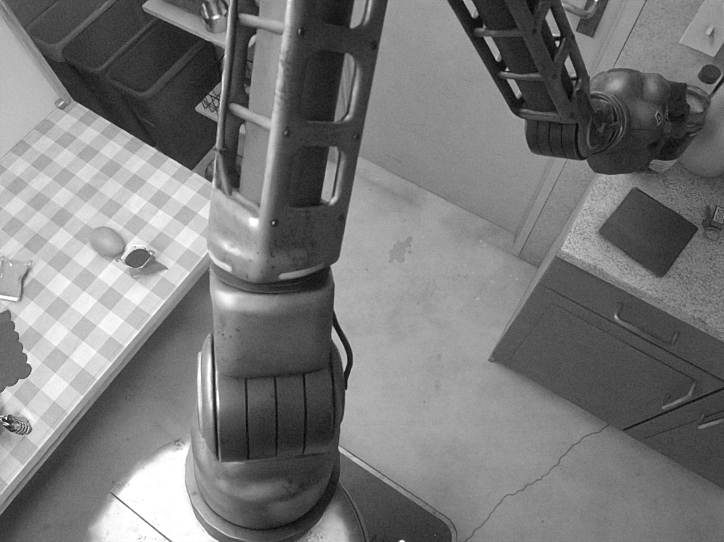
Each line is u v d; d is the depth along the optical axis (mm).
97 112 2202
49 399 1075
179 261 1197
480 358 1891
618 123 665
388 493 1454
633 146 762
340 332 523
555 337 1412
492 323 1943
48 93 1355
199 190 1275
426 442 1777
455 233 2100
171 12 1546
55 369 1101
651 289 1018
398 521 1424
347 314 1973
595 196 1108
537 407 1814
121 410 1848
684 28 1043
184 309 1999
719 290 1013
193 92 2003
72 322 1143
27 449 1034
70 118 1380
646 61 1143
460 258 2055
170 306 1207
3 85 1244
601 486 1703
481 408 1818
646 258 1031
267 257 418
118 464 1773
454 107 1710
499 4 498
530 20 498
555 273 1180
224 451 486
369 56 398
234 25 410
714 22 969
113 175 1300
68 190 1286
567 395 1683
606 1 1164
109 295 1167
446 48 1534
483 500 1698
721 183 1113
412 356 1901
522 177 1795
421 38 1556
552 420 1795
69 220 1251
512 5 478
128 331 1132
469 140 1796
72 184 1293
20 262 1208
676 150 1013
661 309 1030
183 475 682
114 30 2024
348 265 2056
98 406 1856
